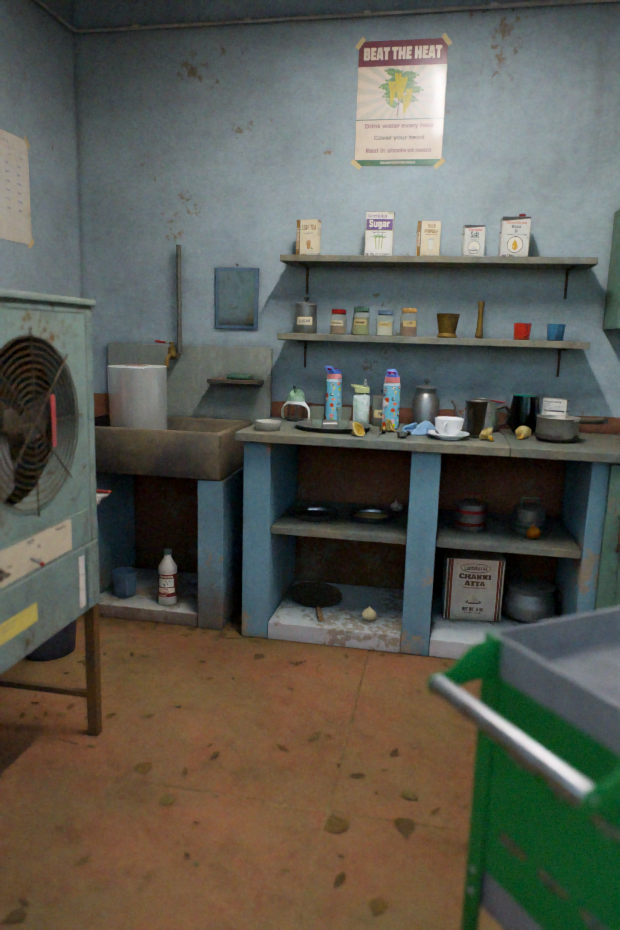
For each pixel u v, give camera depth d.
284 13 2.948
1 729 2.186
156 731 2.200
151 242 3.229
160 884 1.592
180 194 3.165
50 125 2.995
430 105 2.905
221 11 2.994
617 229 2.779
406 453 3.181
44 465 2.021
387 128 2.951
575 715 0.941
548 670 0.981
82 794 1.892
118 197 3.220
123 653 2.725
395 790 1.948
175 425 3.301
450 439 2.664
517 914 1.078
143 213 3.212
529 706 1.019
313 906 1.543
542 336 2.984
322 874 1.636
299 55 2.967
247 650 2.784
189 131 3.108
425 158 2.944
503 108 2.857
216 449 2.809
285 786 1.951
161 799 1.877
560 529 2.909
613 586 2.568
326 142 3.008
